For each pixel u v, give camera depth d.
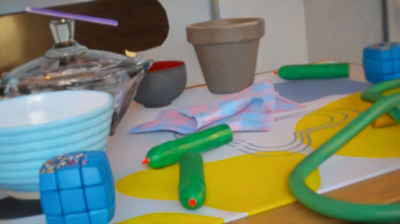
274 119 0.795
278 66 2.074
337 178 0.572
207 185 0.592
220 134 0.694
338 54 2.512
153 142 0.753
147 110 0.919
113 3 1.240
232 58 0.939
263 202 0.537
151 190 0.595
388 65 0.884
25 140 0.556
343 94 0.883
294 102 0.864
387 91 0.872
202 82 1.977
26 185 0.583
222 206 0.539
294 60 2.103
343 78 0.986
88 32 1.219
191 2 1.923
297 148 0.671
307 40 2.426
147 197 0.578
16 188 0.587
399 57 0.887
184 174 0.560
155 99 0.903
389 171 0.582
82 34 1.214
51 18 1.185
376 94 0.720
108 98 0.645
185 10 1.916
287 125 0.761
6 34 1.133
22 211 0.576
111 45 1.239
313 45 2.444
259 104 0.793
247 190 0.569
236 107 0.775
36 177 0.576
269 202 0.536
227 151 0.687
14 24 1.144
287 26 2.071
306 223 0.494
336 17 2.483
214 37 0.924
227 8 1.952
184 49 1.932
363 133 0.696
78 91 0.686
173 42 1.910
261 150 0.678
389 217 0.470
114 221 0.532
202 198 0.525
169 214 0.534
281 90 0.951
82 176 0.500
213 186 0.588
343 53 2.524
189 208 0.524
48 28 1.181
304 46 2.116
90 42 1.221
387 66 0.884
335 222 0.489
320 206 0.497
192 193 0.522
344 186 0.560
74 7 1.208
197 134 0.680
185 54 1.935
